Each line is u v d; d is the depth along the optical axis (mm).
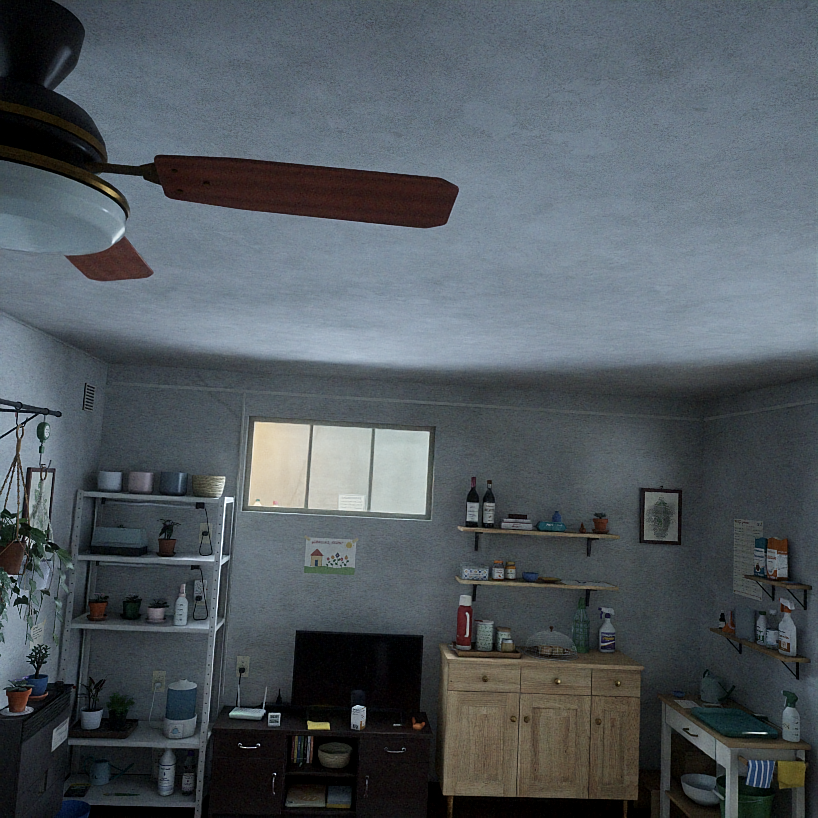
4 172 895
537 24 1004
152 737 4064
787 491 3810
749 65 1071
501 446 4653
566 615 4586
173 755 4094
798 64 1063
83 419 4160
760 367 3473
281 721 4136
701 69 1088
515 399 4688
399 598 4518
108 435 4477
